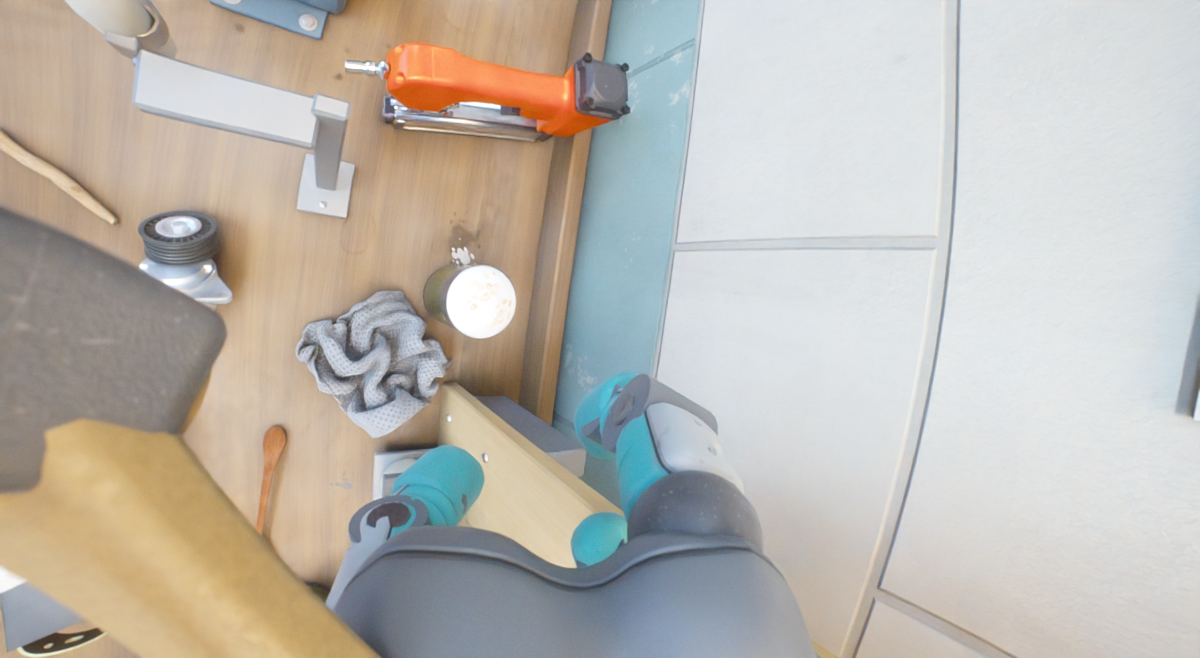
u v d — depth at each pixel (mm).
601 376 454
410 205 433
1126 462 138
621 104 370
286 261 364
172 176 292
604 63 352
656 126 412
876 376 231
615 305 444
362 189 400
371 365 399
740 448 305
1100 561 141
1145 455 134
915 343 215
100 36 253
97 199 263
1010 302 177
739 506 63
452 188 460
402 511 107
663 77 408
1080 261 153
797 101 284
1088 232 151
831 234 261
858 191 247
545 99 364
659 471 73
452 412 444
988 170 186
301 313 379
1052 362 160
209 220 299
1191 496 127
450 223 464
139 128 273
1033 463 162
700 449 77
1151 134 139
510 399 545
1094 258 149
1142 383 136
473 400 421
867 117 242
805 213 277
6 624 250
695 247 359
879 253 235
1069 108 157
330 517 415
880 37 232
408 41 401
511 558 53
